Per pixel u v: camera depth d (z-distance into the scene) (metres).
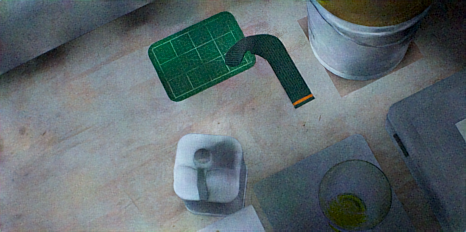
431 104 1.558
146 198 1.629
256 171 1.644
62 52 1.746
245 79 1.714
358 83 1.706
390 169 1.640
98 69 1.730
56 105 1.703
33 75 1.728
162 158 1.657
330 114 1.683
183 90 1.705
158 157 1.658
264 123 1.679
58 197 1.632
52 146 1.671
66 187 1.639
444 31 1.745
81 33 1.731
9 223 1.615
